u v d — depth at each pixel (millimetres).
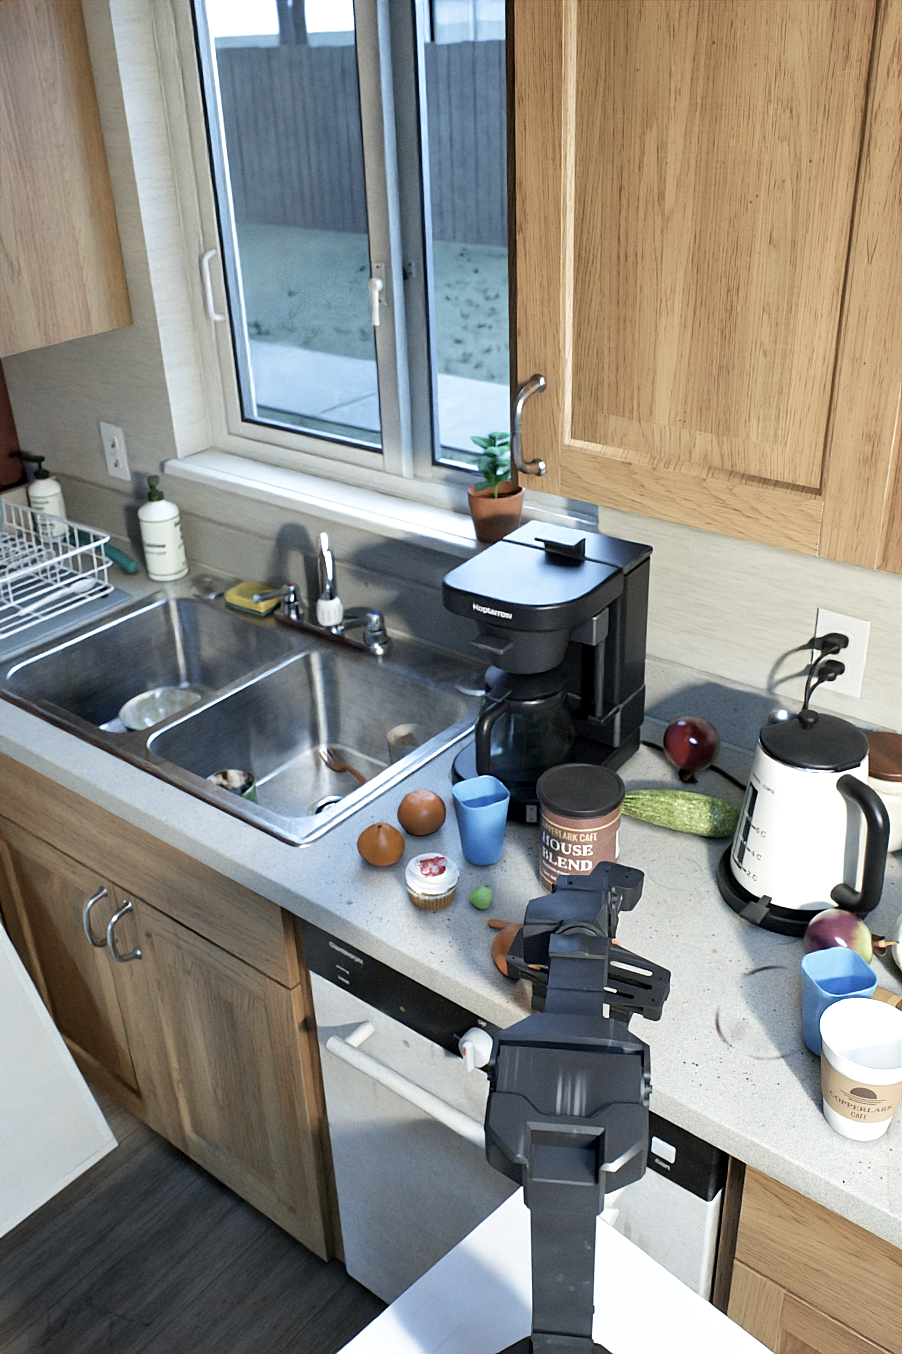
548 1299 789
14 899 2160
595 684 1591
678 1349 1050
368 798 1664
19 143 1993
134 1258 2082
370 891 1494
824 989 1249
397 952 1405
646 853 1540
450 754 1762
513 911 1451
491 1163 740
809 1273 1207
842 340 1090
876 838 1276
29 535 2584
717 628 1707
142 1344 1946
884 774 1461
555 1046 788
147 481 2266
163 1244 2103
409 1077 1555
